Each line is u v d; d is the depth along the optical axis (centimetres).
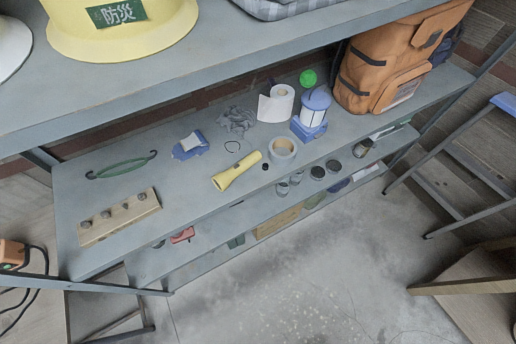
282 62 100.2
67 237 67.7
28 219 91.7
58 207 72.8
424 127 134.3
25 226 90.2
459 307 118.3
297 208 131.9
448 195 146.7
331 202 159.4
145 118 87.7
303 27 37.4
